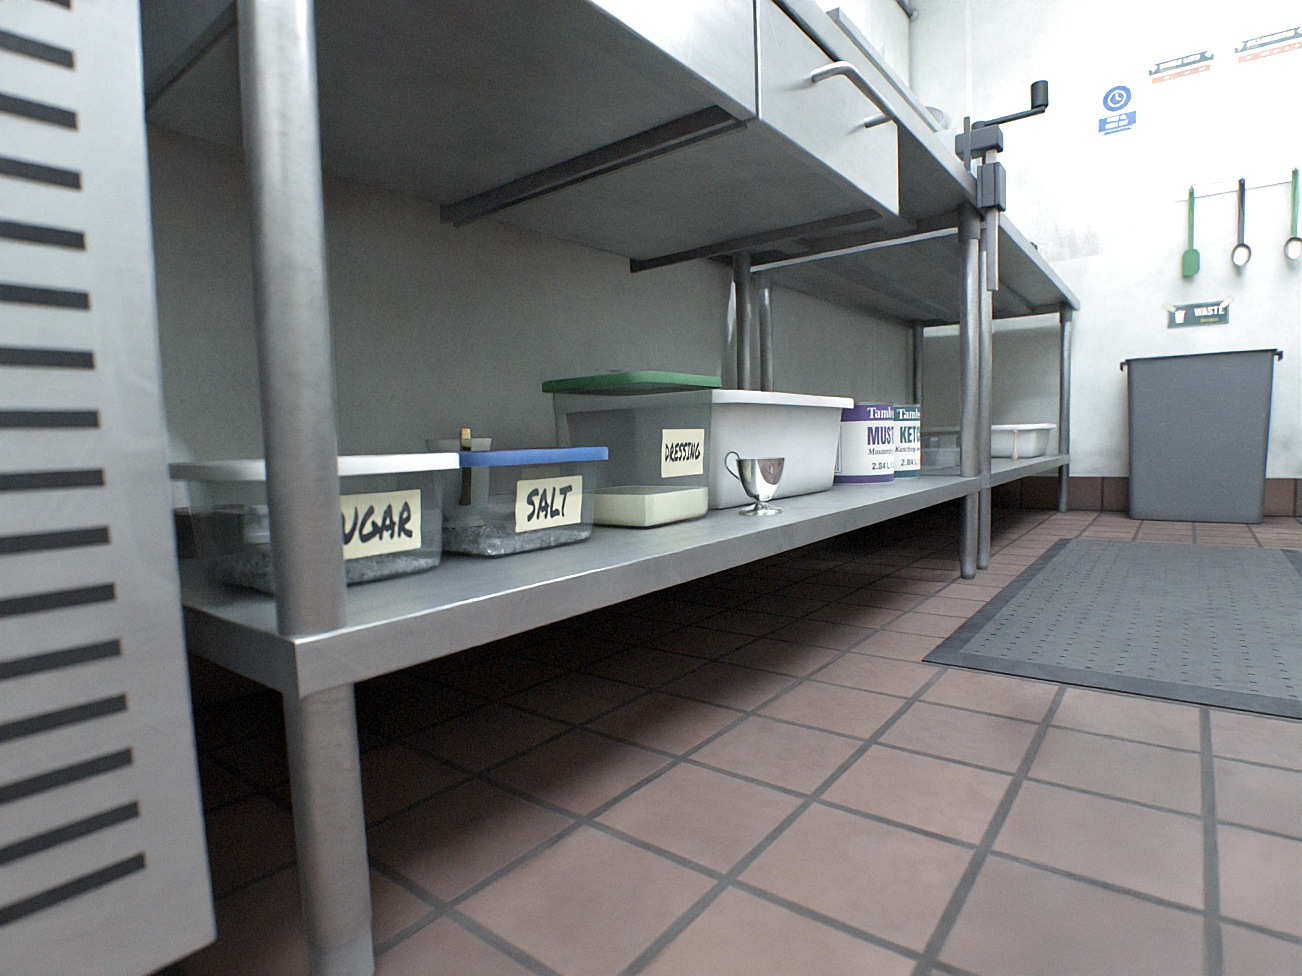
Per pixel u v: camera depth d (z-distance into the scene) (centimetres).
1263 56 252.7
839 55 91.6
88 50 27.5
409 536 58.9
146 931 30.0
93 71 27.7
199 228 96.8
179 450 95.8
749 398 104.8
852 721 88.0
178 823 31.0
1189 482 255.4
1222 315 268.1
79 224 27.6
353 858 43.7
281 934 51.5
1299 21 245.5
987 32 309.9
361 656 43.6
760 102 76.8
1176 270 276.0
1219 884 53.2
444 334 129.6
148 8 63.4
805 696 97.1
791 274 232.4
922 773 73.7
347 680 42.9
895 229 175.1
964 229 162.9
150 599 30.0
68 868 27.7
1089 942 47.9
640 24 60.0
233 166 100.0
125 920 29.4
